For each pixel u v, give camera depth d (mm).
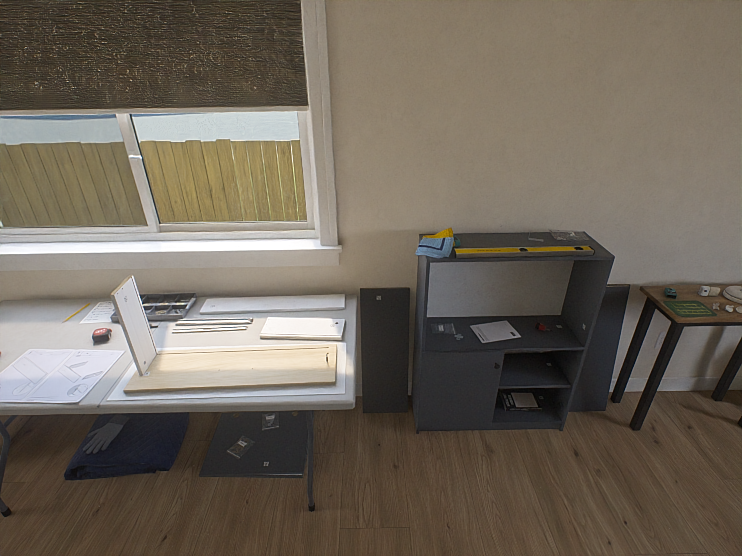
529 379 2156
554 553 1711
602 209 1964
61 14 1596
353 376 1592
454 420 2182
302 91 1738
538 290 2153
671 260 2099
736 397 2459
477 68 1671
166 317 1930
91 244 2079
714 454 2118
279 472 2021
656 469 2046
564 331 2096
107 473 2016
